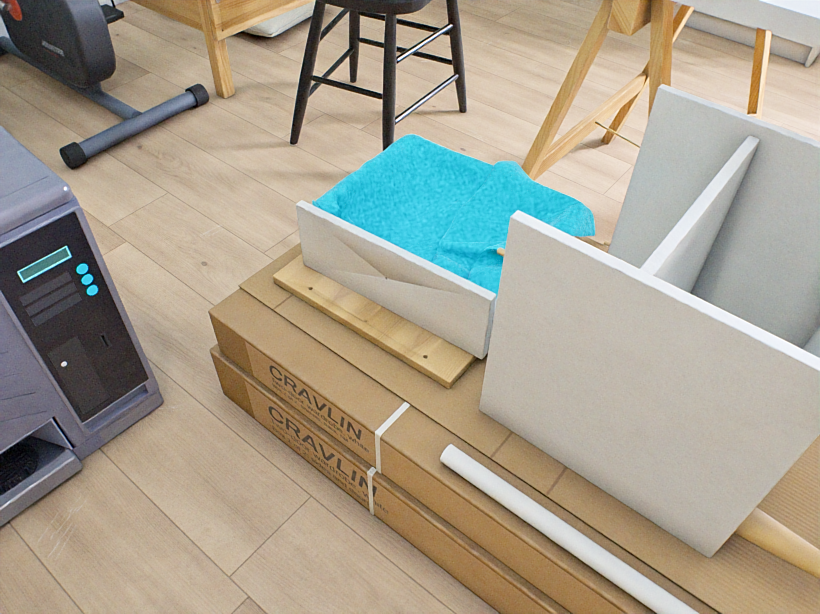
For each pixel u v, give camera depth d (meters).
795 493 0.866
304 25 2.455
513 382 0.859
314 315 1.077
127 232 1.604
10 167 0.902
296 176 1.776
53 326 0.969
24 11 1.843
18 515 1.088
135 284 1.479
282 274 1.117
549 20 2.533
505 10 2.590
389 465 0.965
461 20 2.512
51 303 0.947
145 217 1.645
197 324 1.398
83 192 1.714
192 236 1.597
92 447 1.165
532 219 0.690
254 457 1.179
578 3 2.663
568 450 0.866
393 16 1.590
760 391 0.609
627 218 1.059
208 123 1.959
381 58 2.272
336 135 1.922
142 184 1.742
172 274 1.503
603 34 1.114
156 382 1.201
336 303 1.072
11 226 0.843
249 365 1.107
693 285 1.038
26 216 0.852
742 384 0.618
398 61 1.666
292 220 1.646
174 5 1.963
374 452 0.973
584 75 1.195
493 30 2.454
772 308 0.978
